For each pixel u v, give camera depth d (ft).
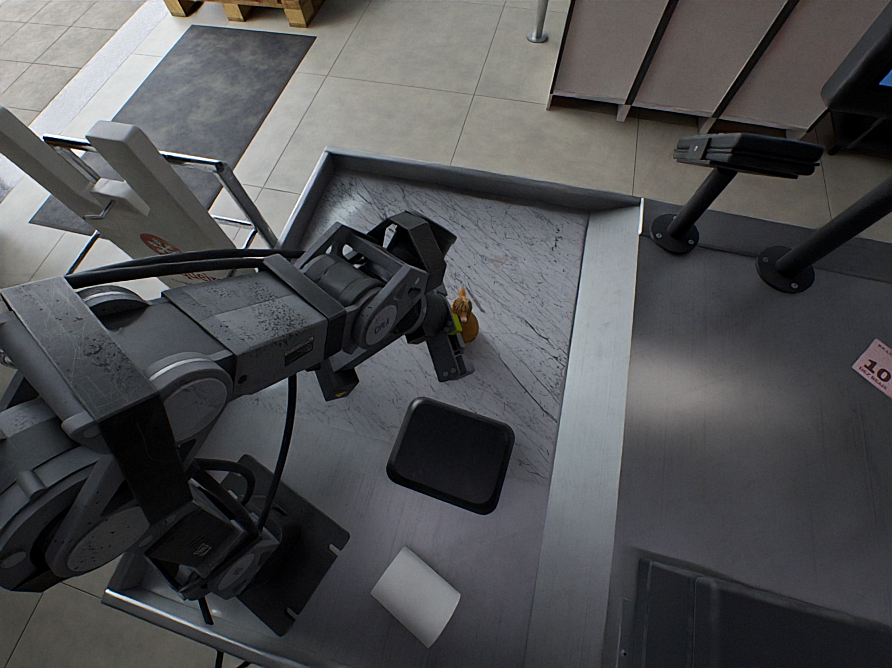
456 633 1.383
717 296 1.749
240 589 1.243
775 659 0.888
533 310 1.867
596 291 1.859
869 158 5.712
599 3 4.854
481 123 6.323
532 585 1.431
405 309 1.063
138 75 7.290
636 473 1.474
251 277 0.822
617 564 1.360
